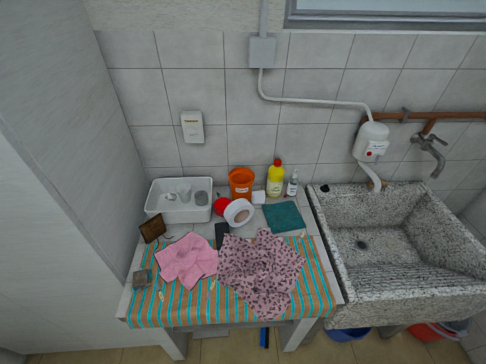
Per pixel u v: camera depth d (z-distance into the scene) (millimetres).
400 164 1081
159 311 692
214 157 984
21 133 416
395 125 933
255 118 872
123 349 1351
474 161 1099
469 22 748
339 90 819
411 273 954
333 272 797
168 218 899
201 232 905
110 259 706
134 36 669
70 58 552
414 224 1186
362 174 1109
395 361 1336
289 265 803
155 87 771
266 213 967
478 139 1010
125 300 716
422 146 935
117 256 750
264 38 668
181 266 750
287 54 728
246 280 708
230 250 832
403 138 980
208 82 771
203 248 837
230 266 801
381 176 1127
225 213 880
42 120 464
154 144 921
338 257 839
